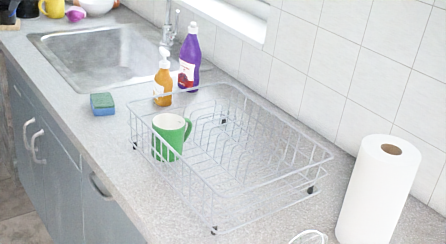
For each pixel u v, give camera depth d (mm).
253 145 1256
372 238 951
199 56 1476
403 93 1134
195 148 1254
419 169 1142
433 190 1123
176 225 994
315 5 1298
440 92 1058
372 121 1225
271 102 1532
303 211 1078
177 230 982
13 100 1963
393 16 1113
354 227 957
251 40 1542
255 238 986
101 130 1281
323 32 1295
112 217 1267
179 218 1014
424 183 1139
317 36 1315
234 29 1602
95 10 2019
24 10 1917
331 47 1283
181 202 1060
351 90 1259
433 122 1087
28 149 1777
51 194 1770
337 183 1186
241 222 1024
